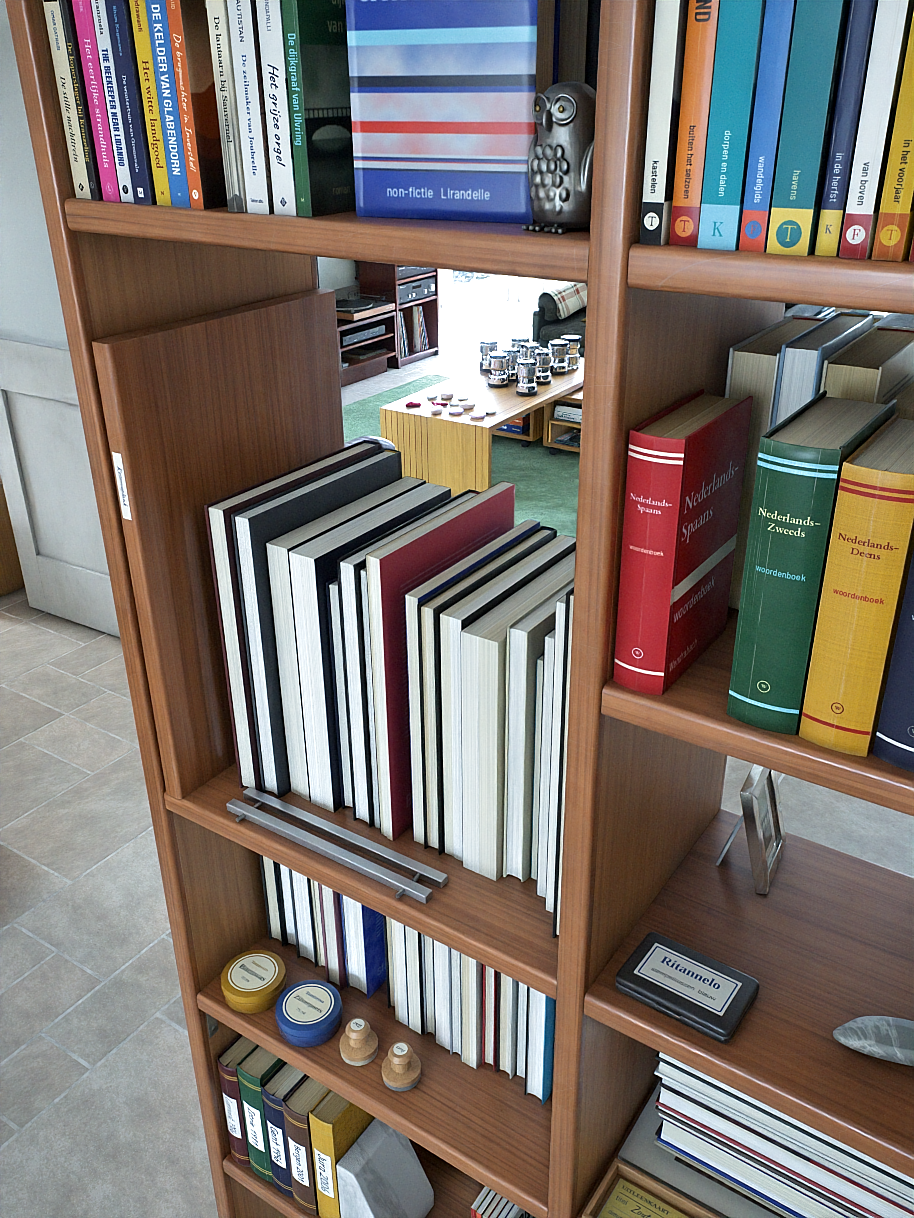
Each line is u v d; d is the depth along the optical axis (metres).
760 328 0.917
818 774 0.739
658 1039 0.930
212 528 1.100
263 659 1.142
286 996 1.343
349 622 1.076
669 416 0.772
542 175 0.714
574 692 0.829
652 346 0.738
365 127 0.787
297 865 1.144
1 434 3.663
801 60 0.583
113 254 1.008
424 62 0.751
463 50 0.737
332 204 0.834
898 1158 0.830
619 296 0.683
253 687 1.175
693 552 0.782
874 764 0.722
